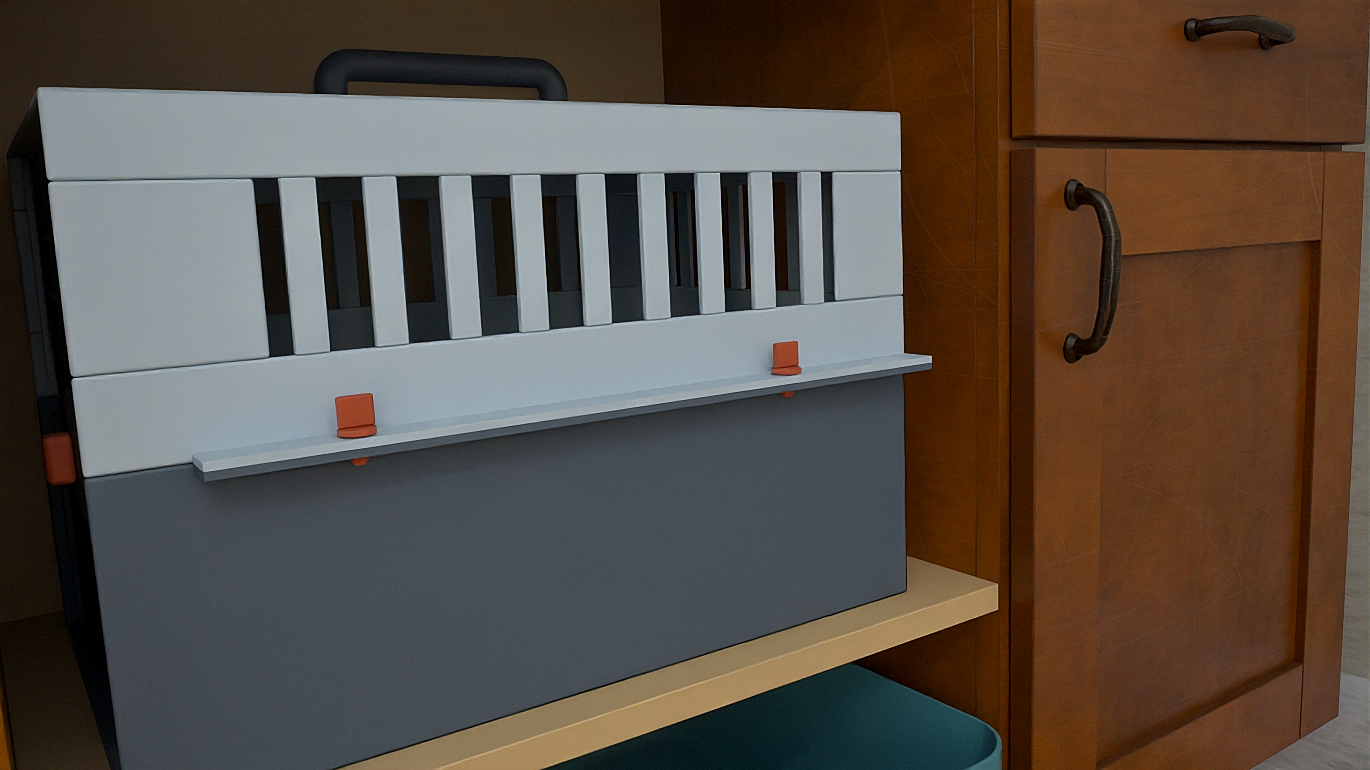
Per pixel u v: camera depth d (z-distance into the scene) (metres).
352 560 0.482
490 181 0.817
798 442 0.624
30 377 0.697
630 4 0.921
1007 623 0.705
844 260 0.631
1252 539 0.848
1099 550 0.718
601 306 0.542
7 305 0.686
